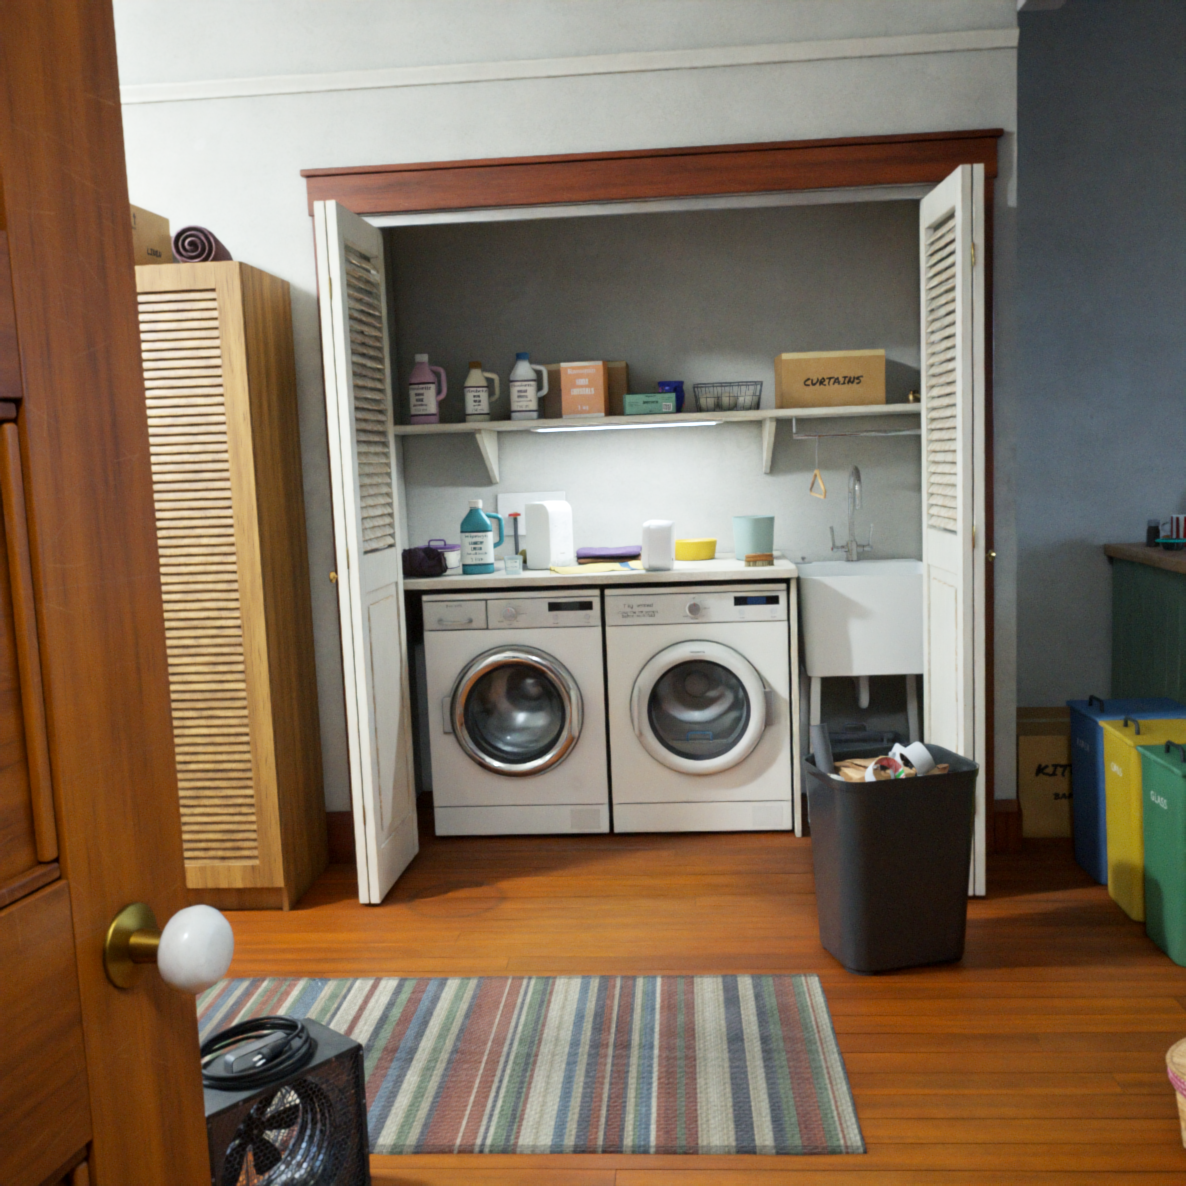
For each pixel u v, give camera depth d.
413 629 4.562
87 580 0.697
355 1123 2.042
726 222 4.303
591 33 3.493
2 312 0.633
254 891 3.462
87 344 0.699
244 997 2.879
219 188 3.622
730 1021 2.660
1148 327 4.055
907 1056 2.486
